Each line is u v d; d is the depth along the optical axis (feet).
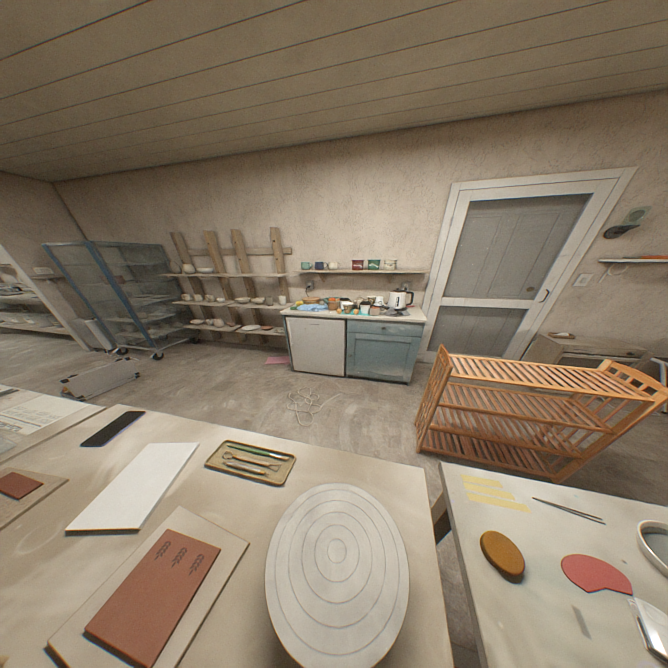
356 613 0.873
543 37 2.689
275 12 2.383
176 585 1.076
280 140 4.949
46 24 2.477
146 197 6.847
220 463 1.771
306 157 5.256
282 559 1.033
